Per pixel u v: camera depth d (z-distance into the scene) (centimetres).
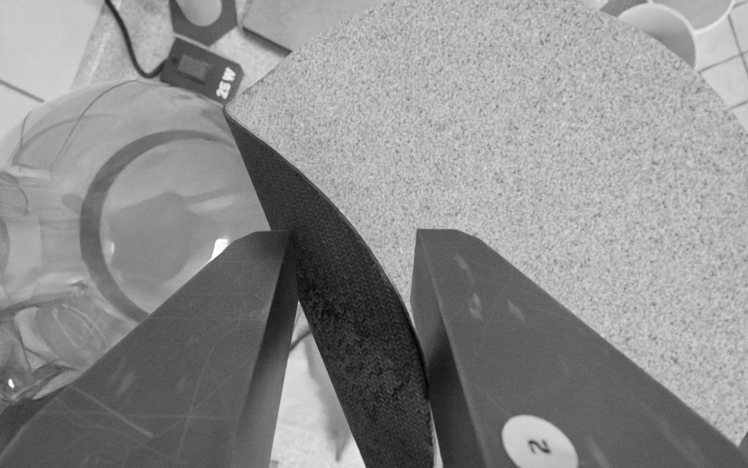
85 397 6.1
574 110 12.1
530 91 12.3
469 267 8.3
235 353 6.6
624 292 11.8
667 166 11.5
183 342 6.9
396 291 8.6
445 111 12.9
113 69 39.2
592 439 5.0
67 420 5.7
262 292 8.0
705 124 11.3
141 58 40.5
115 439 5.4
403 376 8.8
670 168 11.5
